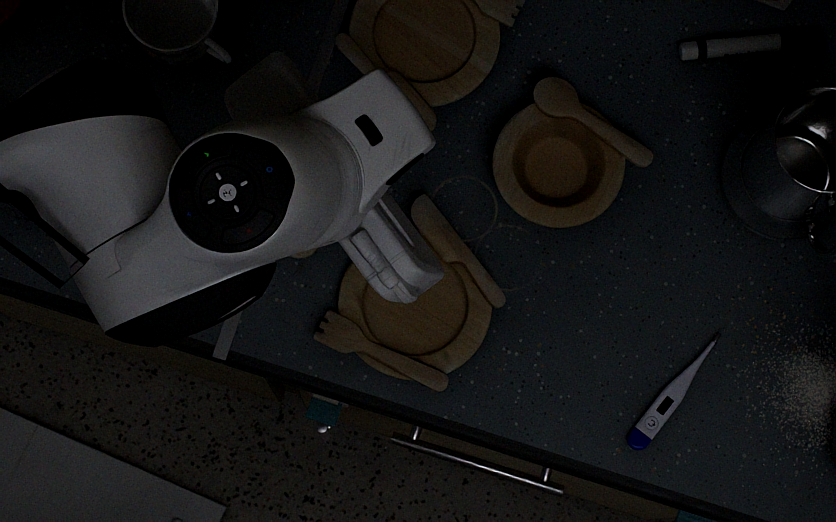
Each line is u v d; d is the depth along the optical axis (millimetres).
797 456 1465
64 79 1026
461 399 1465
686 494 1457
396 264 1157
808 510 1457
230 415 2362
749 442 1466
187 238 972
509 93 1513
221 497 2343
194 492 2335
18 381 2362
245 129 976
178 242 981
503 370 1470
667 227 1496
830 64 1526
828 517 1457
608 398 1469
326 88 1509
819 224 1480
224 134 971
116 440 2352
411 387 1465
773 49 1514
